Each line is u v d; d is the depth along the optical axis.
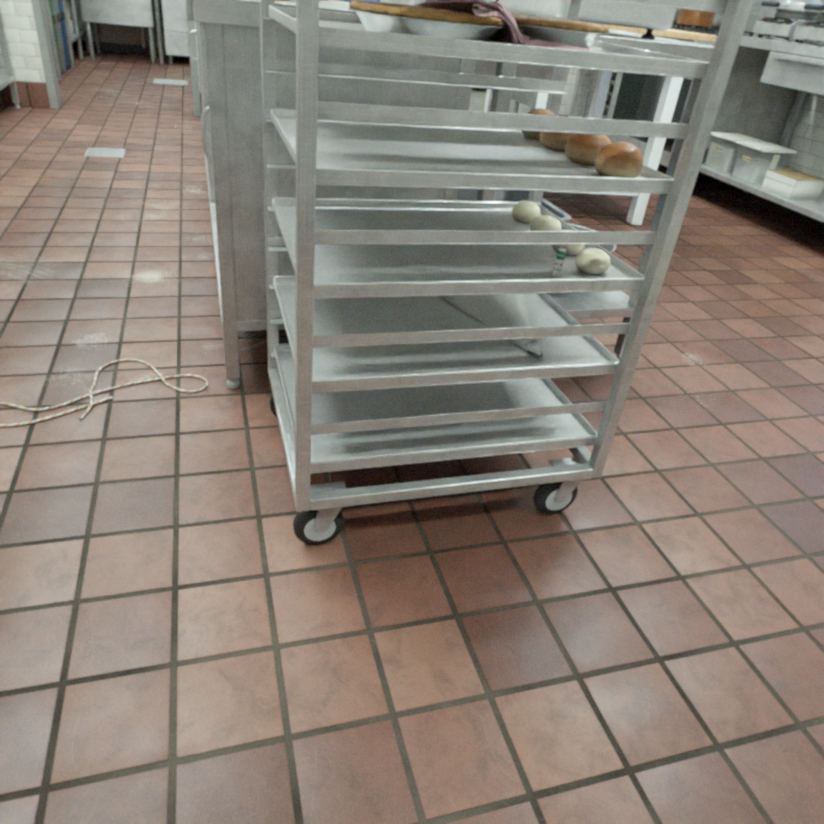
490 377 1.195
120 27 7.287
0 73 4.397
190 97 5.475
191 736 0.963
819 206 3.413
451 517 1.419
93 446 1.504
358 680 1.067
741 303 2.678
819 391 2.086
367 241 0.990
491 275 1.159
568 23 1.104
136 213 2.887
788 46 3.342
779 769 1.008
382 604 1.202
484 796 0.932
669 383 2.034
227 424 1.626
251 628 1.131
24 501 1.334
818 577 1.373
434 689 1.066
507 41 1.045
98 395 1.678
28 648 1.058
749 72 3.947
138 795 0.889
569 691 1.087
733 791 0.973
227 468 1.484
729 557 1.398
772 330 2.472
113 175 3.351
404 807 0.909
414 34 0.918
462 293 1.084
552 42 1.059
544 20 1.099
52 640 1.074
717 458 1.710
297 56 0.817
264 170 1.345
